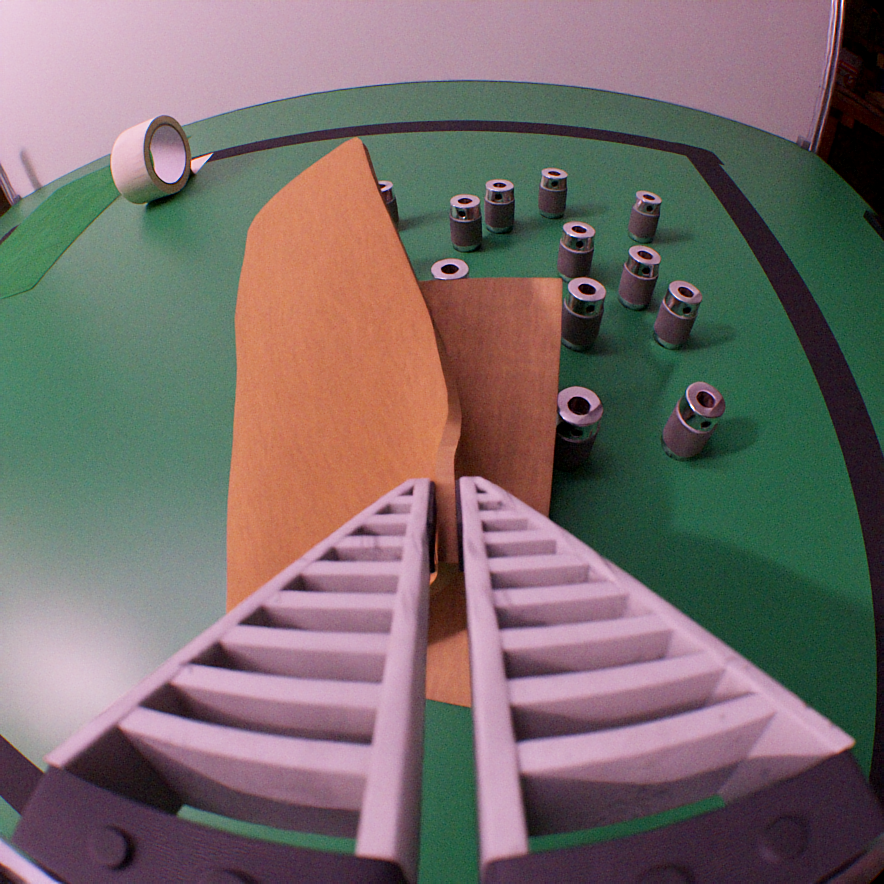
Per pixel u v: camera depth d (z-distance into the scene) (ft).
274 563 0.385
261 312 0.443
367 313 0.393
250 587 0.383
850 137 2.967
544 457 0.480
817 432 0.572
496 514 0.266
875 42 1.500
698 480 0.554
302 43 1.571
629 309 0.736
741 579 0.473
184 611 0.509
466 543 0.234
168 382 0.732
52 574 0.539
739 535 0.504
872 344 0.672
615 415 0.620
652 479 0.562
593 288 0.622
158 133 1.130
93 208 1.393
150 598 0.519
